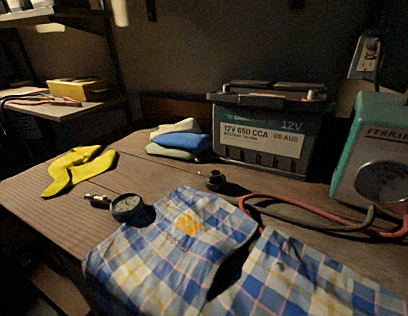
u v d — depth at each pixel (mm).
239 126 512
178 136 621
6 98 835
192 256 318
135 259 335
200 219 395
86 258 338
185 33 702
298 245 346
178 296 278
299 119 438
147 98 873
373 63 469
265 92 505
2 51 1991
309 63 573
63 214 432
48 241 397
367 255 331
